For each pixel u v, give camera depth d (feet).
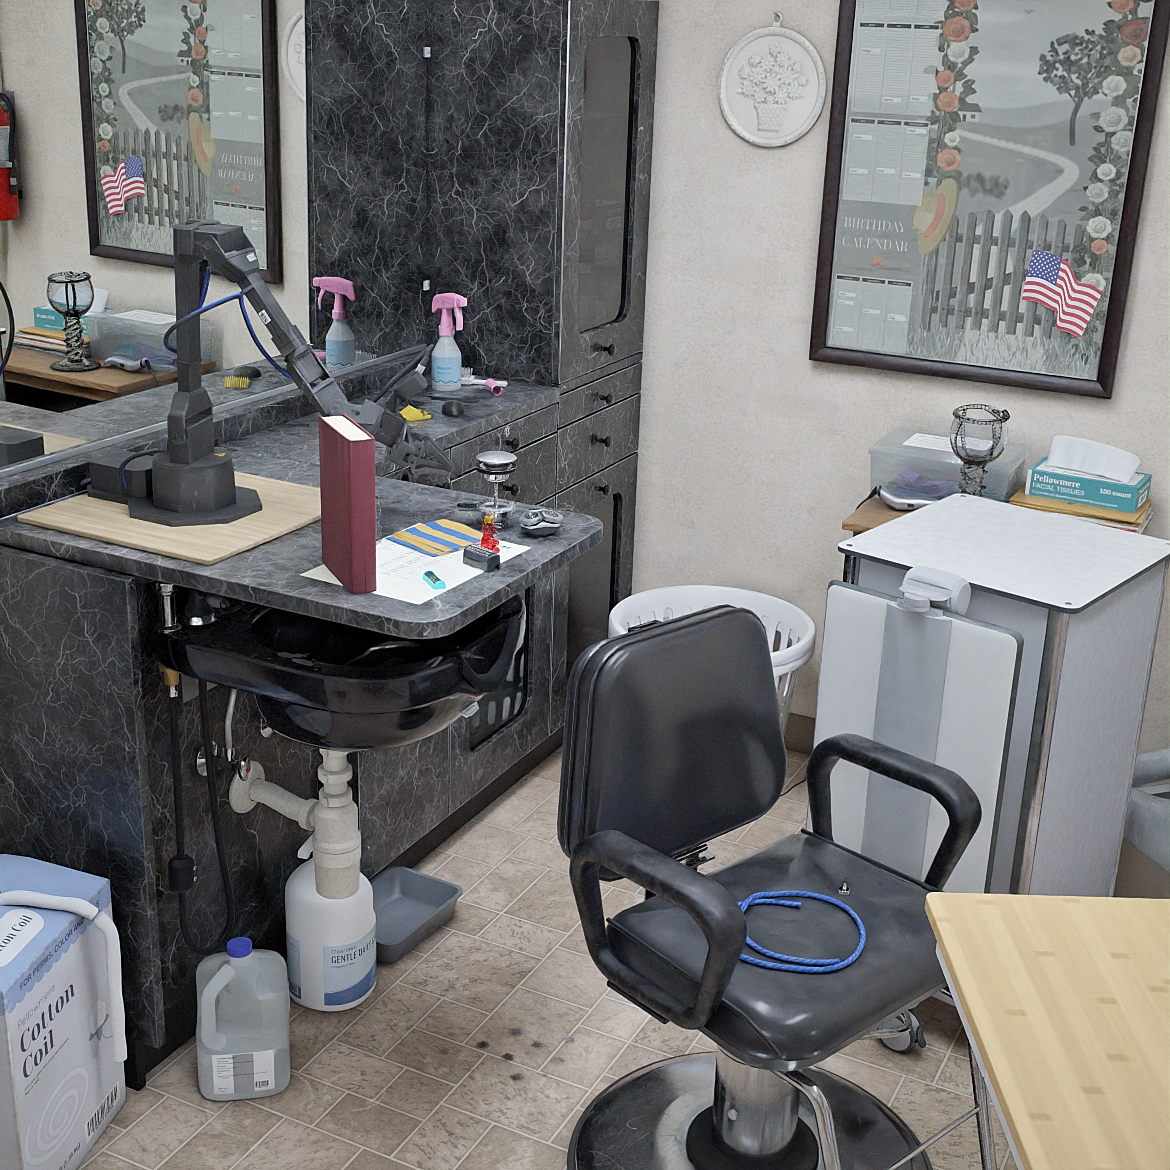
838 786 8.956
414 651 8.922
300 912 9.259
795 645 11.570
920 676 8.362
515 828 11.622
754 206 11.788
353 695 7.501
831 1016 6.962
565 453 11.628
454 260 11.421
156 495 8.192
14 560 7.934
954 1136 8.606
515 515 8.499
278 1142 8.384
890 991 7.202
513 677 12.172
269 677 7.631
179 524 8.037
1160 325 10.743
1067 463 10.971
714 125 11.746
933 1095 8.923
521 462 11.036
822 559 12.376
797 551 12.453
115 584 7.663
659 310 12.384
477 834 11.521
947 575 8.324
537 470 11.277
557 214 10.949
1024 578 8.499
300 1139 8.411
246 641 7.851
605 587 13.170
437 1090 8.819
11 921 7.672
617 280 12.281
